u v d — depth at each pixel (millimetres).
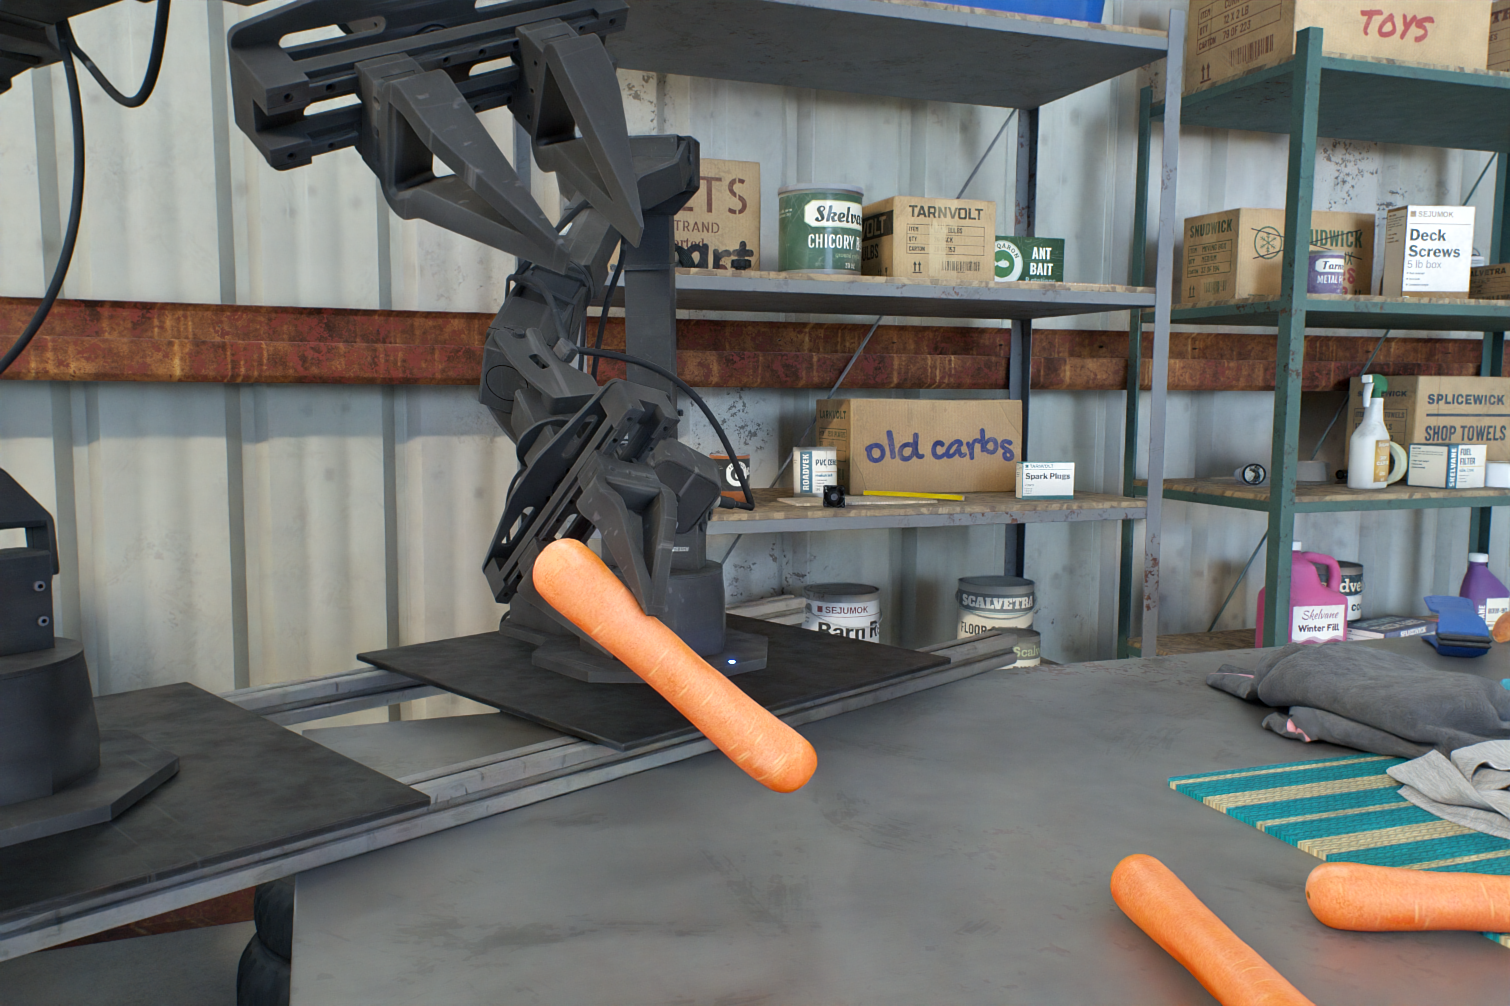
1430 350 3528
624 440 2152
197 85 2357
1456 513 3633
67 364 2146
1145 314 2850
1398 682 908
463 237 2554
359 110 427
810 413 2871
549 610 627
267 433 2460
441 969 565
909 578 3025
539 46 434
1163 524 3270
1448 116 2820
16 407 2305
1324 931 614
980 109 2959
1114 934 606
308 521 2507
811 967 568
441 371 2368
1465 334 3578
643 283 1010
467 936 598
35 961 2319
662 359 1018
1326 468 2909
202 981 2238
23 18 607
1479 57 2624
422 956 577
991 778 845
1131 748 920
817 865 689
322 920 616
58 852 613
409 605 2618
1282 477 2457
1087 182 3081
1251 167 3251
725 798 799
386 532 2562
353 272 2485
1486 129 2961
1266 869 692
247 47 393
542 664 1014
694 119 2704
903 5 2072
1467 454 2721
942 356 2754
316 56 415
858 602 2467
